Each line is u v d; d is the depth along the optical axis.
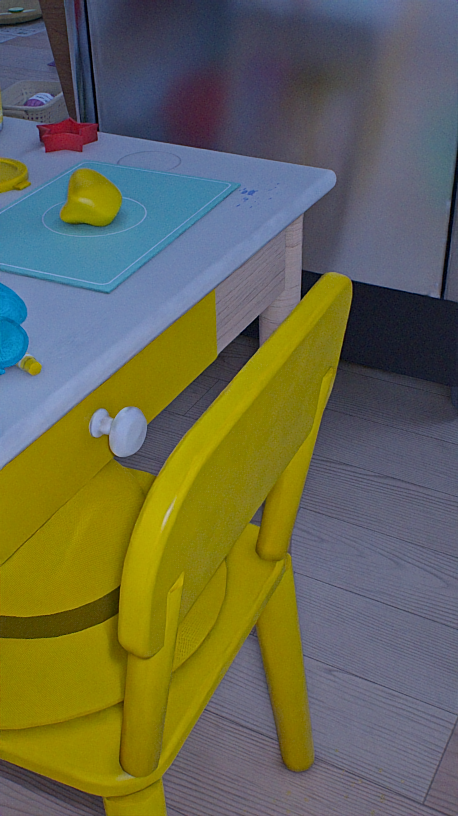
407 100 1.101
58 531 0.641
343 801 0.893
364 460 1.324
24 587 0.634
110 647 0.658
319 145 1.182
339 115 1.149
